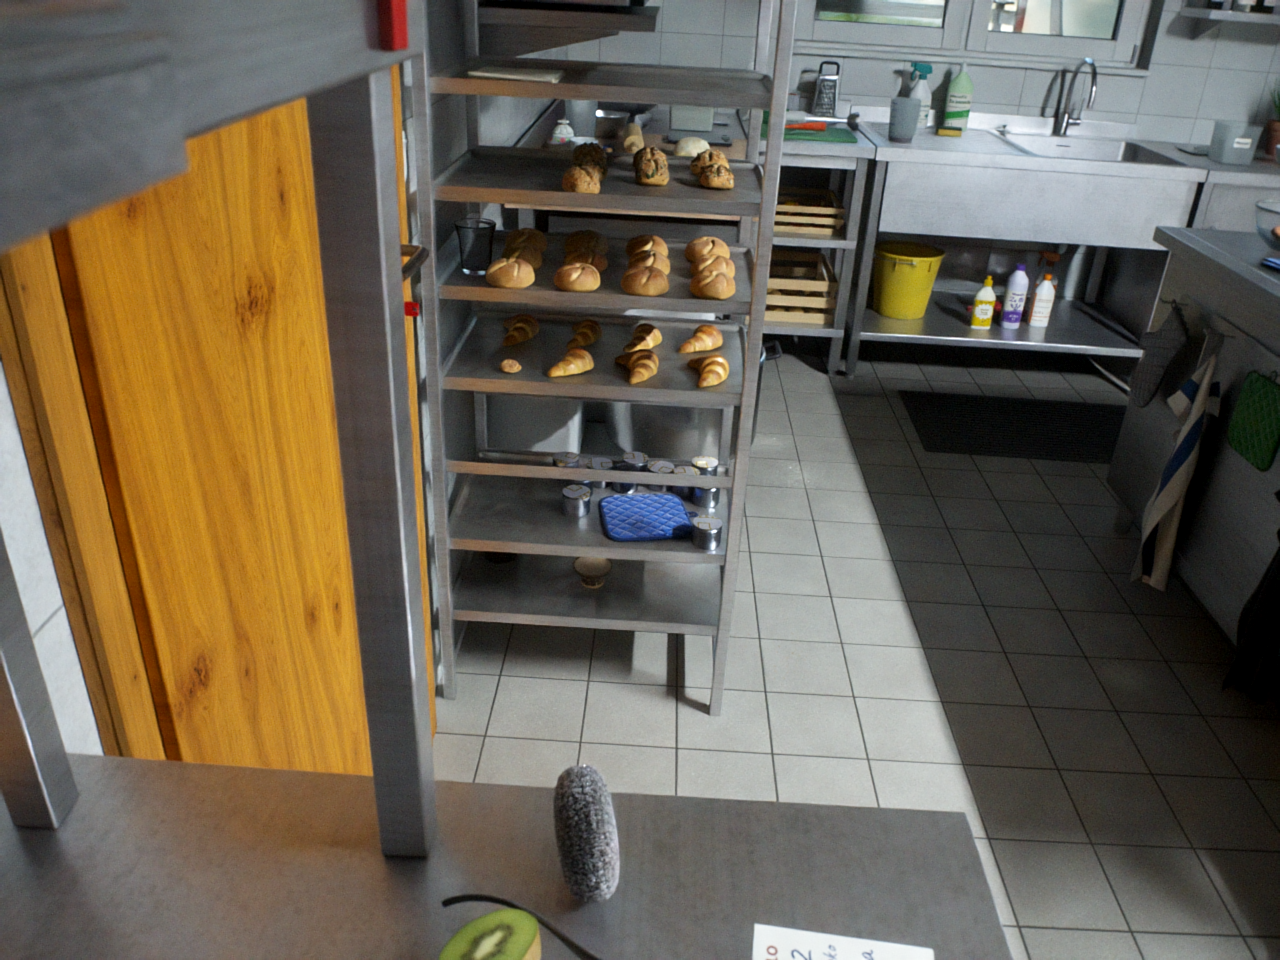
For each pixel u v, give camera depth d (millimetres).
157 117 178
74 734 782
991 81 4083
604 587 2237
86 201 157
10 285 642
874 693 2271
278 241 1067
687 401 1868
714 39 4053
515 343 2078
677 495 2268
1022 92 4098
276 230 1060
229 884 600
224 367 953
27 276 648
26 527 707
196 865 611
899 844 654
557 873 621
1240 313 2330
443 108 1935
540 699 2200
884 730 2161
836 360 3965
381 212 441
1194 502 2489
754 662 2352
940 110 4121
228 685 1004
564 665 2309
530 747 2065
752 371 1808
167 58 180
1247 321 2300
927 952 580
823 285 3895
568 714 2161
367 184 434
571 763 2030
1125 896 1787
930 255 4112
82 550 735
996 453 3435
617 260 2045
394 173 456
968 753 2107
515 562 2311
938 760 2085
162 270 820
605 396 1869
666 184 1886
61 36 157
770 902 609
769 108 1624
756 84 1912
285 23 279
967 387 3980
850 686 2291
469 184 1806
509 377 1921
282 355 1100
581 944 576
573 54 4100
